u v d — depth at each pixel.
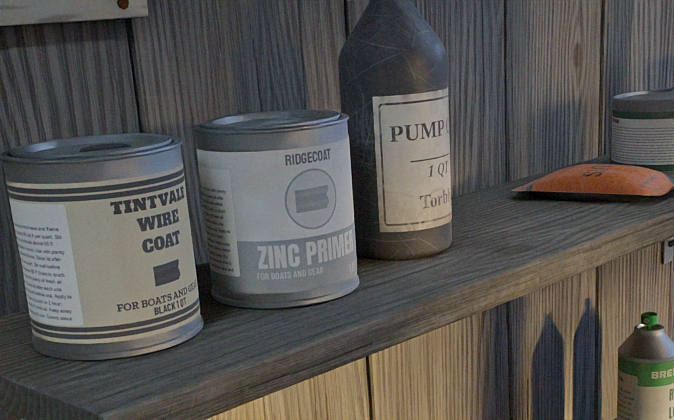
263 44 0.896
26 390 0.618
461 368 1.175
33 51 0.752
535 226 0.938
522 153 1.181
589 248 0.870
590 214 0.970
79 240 0.627
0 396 0.645
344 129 0.735
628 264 1.388
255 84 0.898
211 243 0.751
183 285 0.669
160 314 0.655
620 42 1.277
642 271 1.417
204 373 0.616
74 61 0.775
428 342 1.125
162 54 0.828
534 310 1.255
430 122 0.818
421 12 1.025
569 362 1.331
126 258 0.635
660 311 1.472
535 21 1.153
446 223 0.857
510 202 1.052
